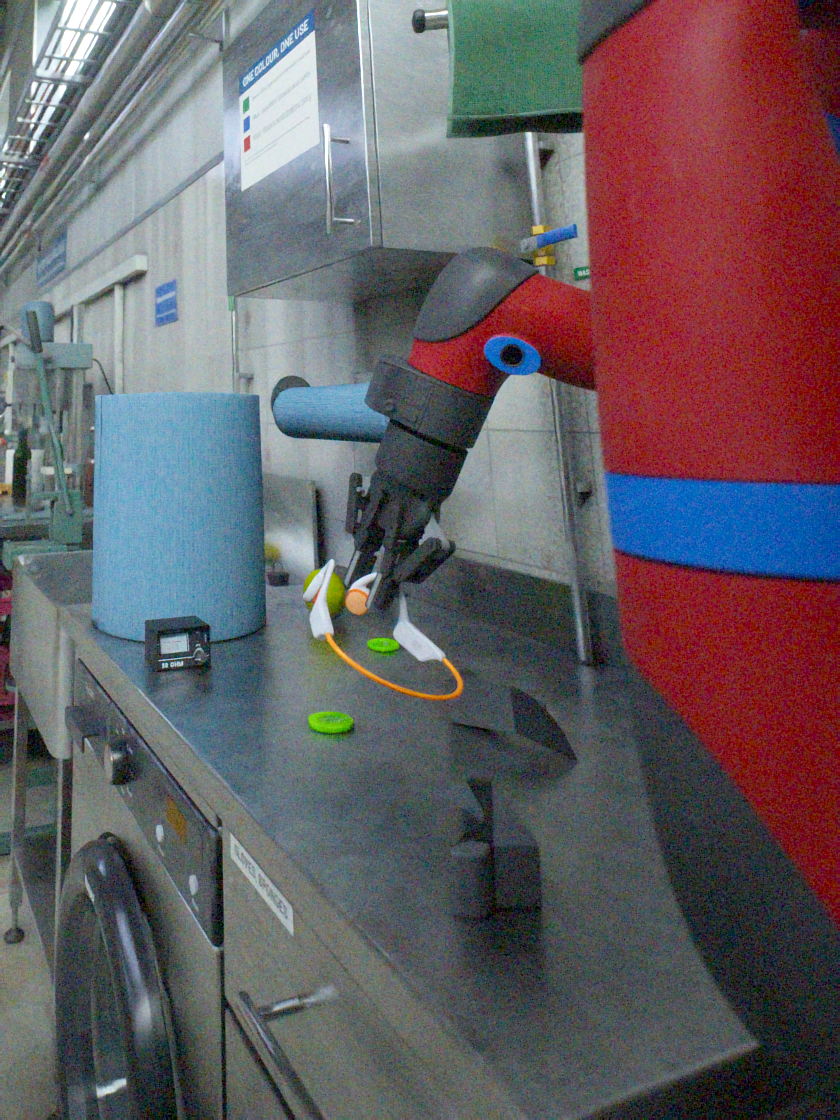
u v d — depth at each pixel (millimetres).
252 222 1479
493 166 1205
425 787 692
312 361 1815
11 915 1931
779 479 270
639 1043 411
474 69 787
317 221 1249
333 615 1225
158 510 1161
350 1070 530
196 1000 773
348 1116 529
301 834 616
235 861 710
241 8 2344
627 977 459
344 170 1182
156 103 3084
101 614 1192
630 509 310
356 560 755
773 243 286
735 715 266
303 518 1745
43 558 2061
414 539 720
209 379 2391
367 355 1607
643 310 312
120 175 3524
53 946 1530
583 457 1095
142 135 3238
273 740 792
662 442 298
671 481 293
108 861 991
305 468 1813
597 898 534
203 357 2449
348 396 1241
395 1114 485
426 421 695
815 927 241
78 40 3618
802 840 247
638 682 306
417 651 707
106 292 3623
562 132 814
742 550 273
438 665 1024
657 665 293
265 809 655
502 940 492
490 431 1266
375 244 1104
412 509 711
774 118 295
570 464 1078
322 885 550
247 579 1179
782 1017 250
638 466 307
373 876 560
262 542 1238
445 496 707
